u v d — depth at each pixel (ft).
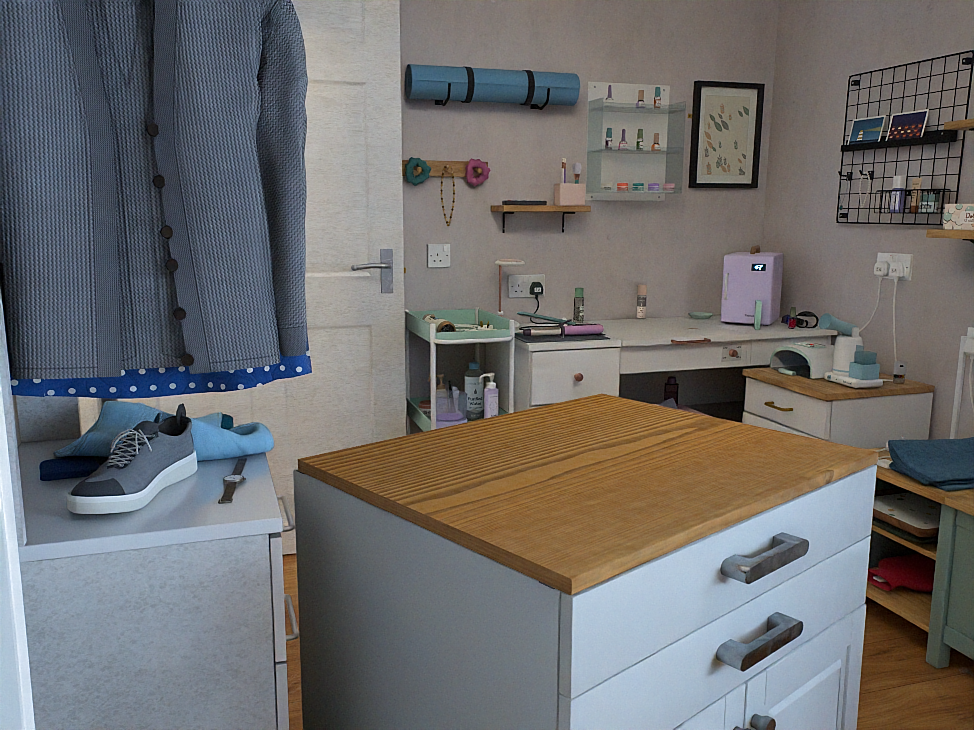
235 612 3.919
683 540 3.530
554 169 10.335
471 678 3.608
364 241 9.222
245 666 3.981
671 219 10.960
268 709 4.055
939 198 8.701
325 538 4.420
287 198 3.757
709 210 11.111
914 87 8.931
